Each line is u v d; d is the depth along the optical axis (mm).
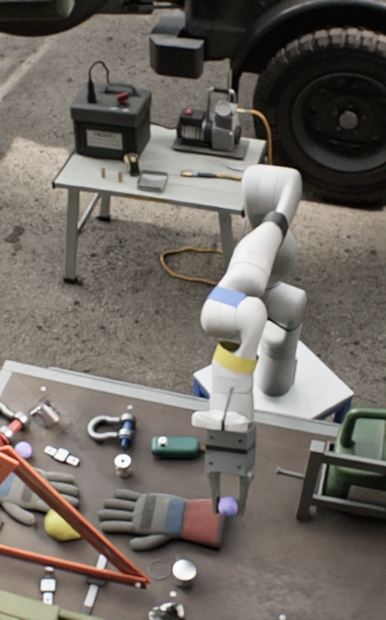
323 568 1430
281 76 2984
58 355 2679
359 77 2930
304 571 1426
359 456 1447
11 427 1640
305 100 3093
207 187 2596
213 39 3110
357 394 2554
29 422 1659
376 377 2609
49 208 3308
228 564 1439
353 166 3209
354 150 3230
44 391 1757
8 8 2755
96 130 2645
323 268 3026
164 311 2842
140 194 2566
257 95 3091
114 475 1591
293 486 1572
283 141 3188
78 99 2630
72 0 2818
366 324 2797
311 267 3030
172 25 3223
